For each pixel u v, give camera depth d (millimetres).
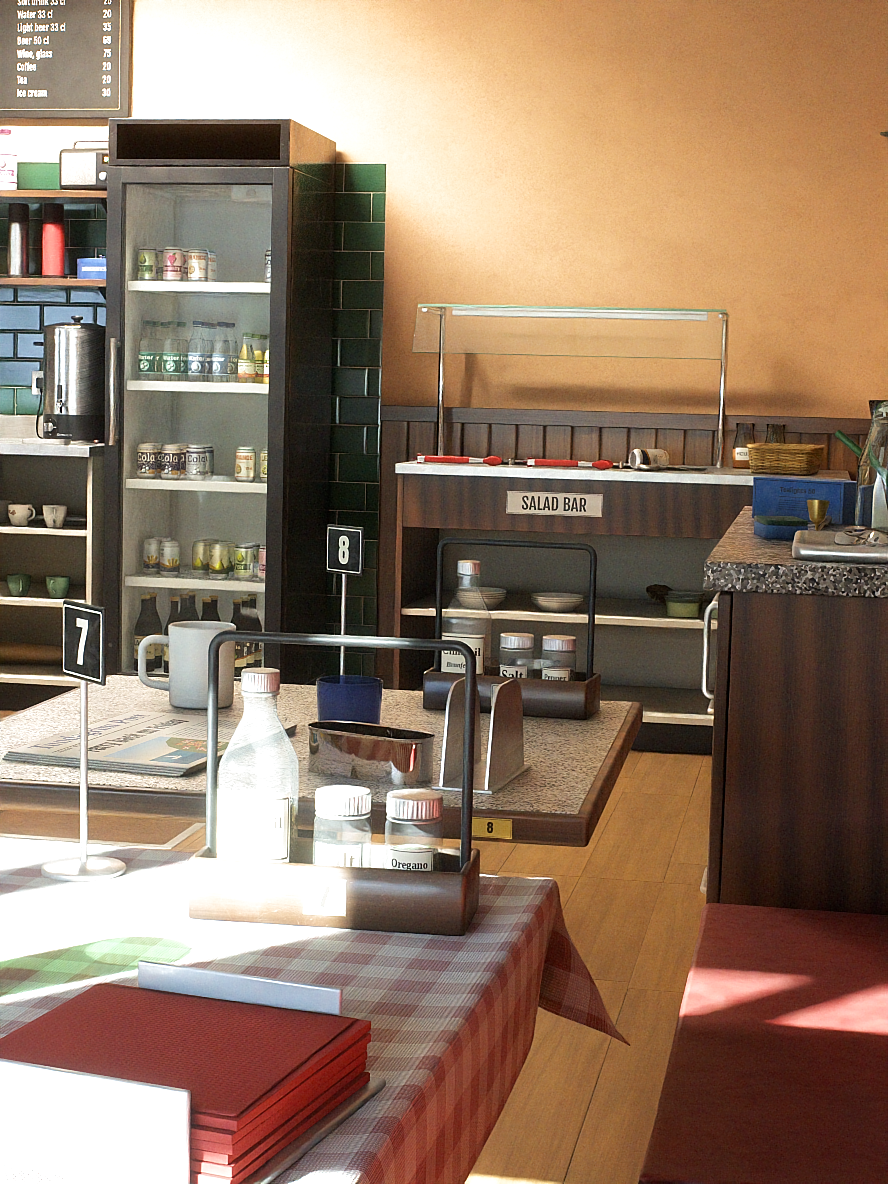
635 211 6732
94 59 6992
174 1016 1084
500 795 1898
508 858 4812
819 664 2687
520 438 6876
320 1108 1031
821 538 3013
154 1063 1008
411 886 1402
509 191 6805
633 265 6751
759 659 2702
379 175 6879
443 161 6837
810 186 6618
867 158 6575
